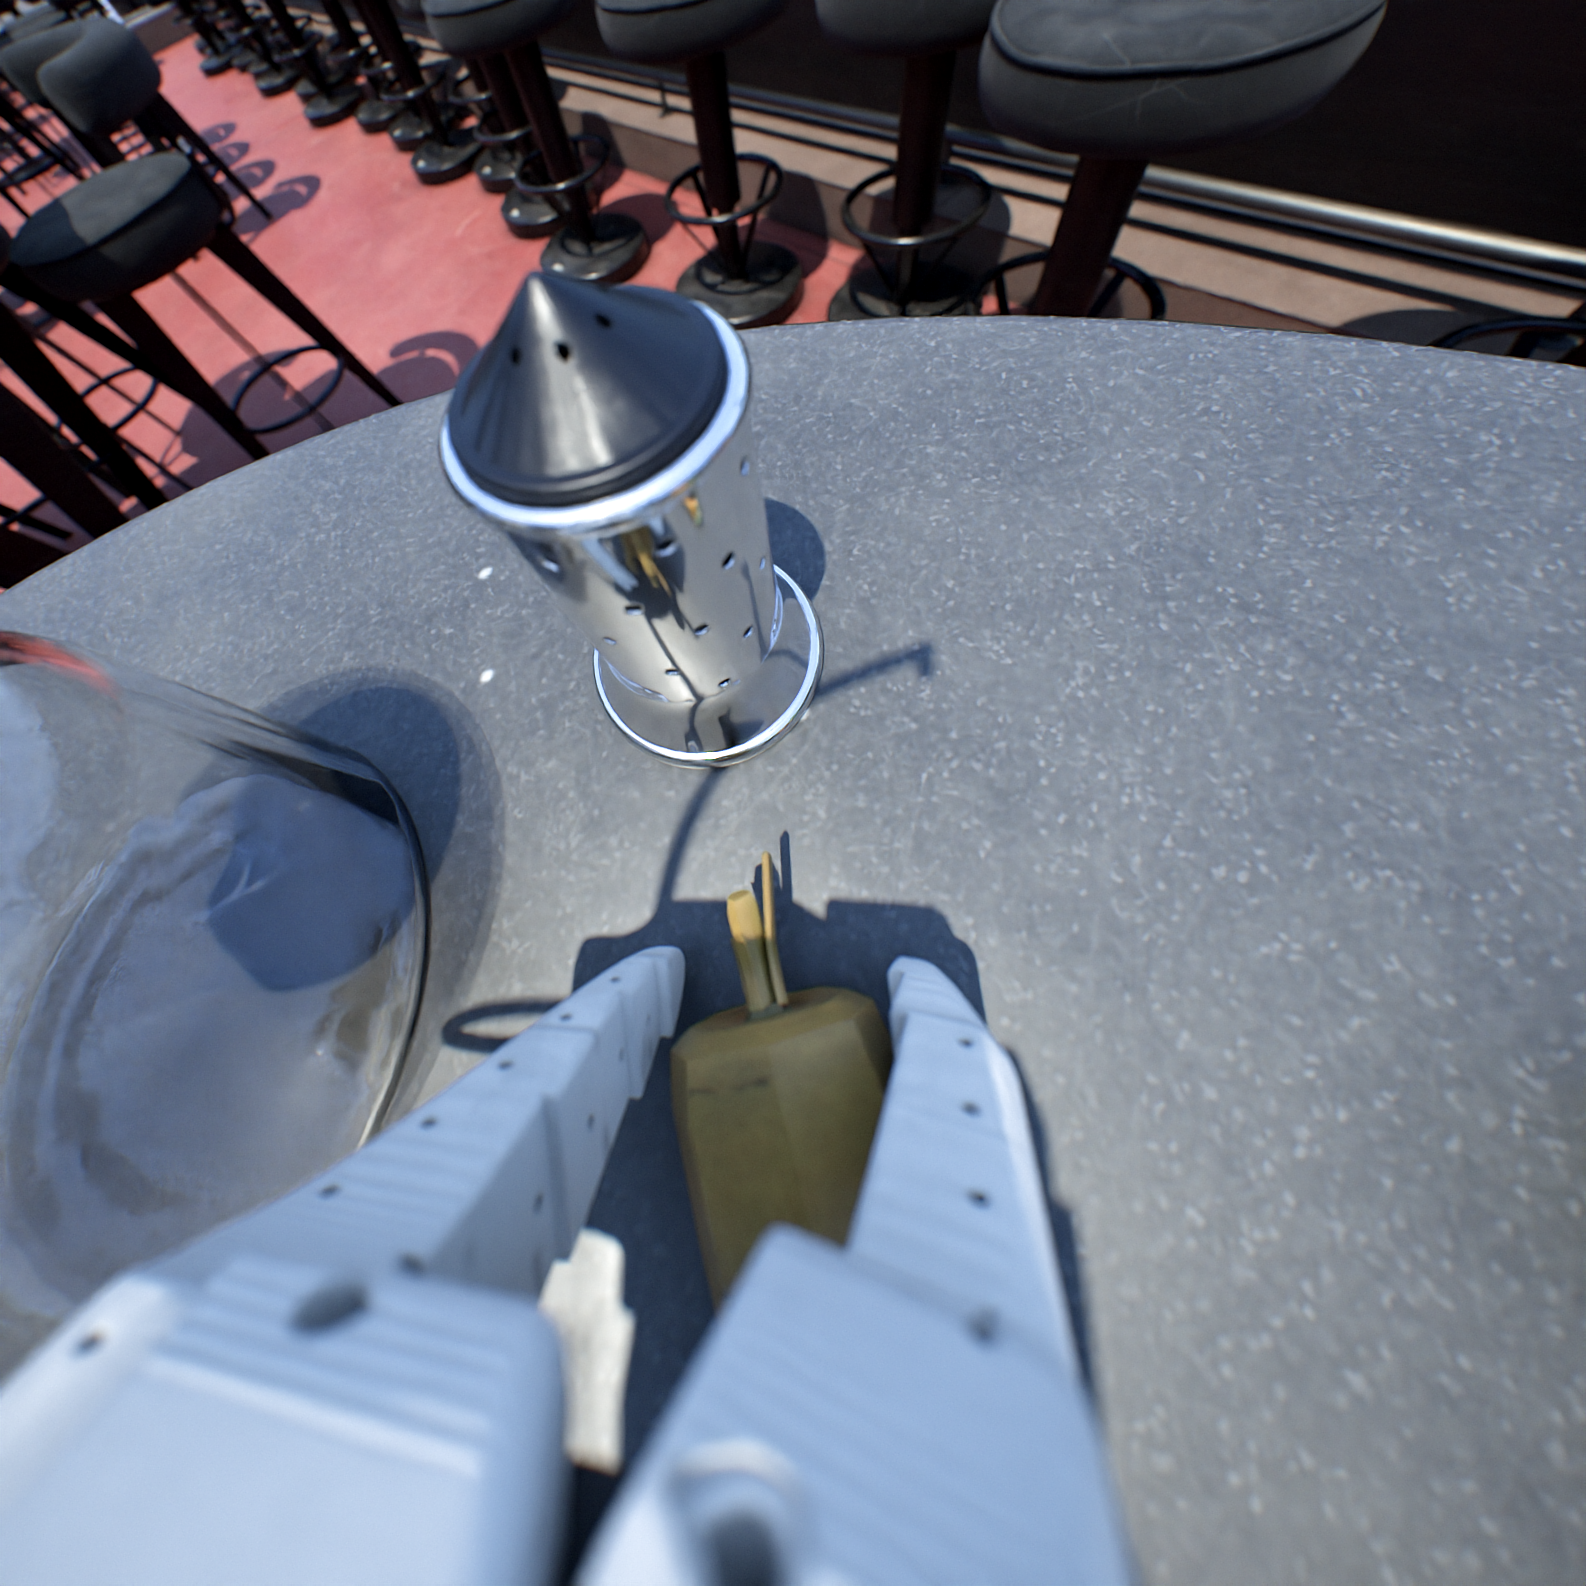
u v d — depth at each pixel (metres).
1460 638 0.107
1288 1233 0.077
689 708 0.114
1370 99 1.069
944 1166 0.053
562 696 0.141
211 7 5.929
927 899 0.104
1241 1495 0.069
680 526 0.068
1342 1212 0.077
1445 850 0.093
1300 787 0.101
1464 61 0.972
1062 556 0.131
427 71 3.183
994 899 0.102
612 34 1.196
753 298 1.708
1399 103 1.048
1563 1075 0.079
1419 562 0.115
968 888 0.104
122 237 1.133
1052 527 0.135
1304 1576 0.065
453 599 0.163
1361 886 0.093
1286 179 1.216
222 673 0.168
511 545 0.073
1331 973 0.089
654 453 0.060
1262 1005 0.089
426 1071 0.108
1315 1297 0.074
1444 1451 0.067
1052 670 0.119
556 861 0.122
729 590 0.085
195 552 0.198
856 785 0.116
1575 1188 0.074
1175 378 0.148
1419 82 1.018
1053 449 0.146
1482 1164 0.077
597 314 0.061
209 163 2.819
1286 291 1.177
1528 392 0.127
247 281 1.463
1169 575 0.124
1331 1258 0.076
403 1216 0.052
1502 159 1.007
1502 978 0.085
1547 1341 0.069
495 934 0.117
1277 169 1.216
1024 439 0.149
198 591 0.188
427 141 3.004
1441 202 1.087
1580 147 0.946
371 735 0.147
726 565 0.081
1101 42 0.675
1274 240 1.251
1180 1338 0.075
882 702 0.124
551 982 0.111
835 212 1.799
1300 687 0.108
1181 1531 0.068
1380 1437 0.069
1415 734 0.101
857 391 0.170
